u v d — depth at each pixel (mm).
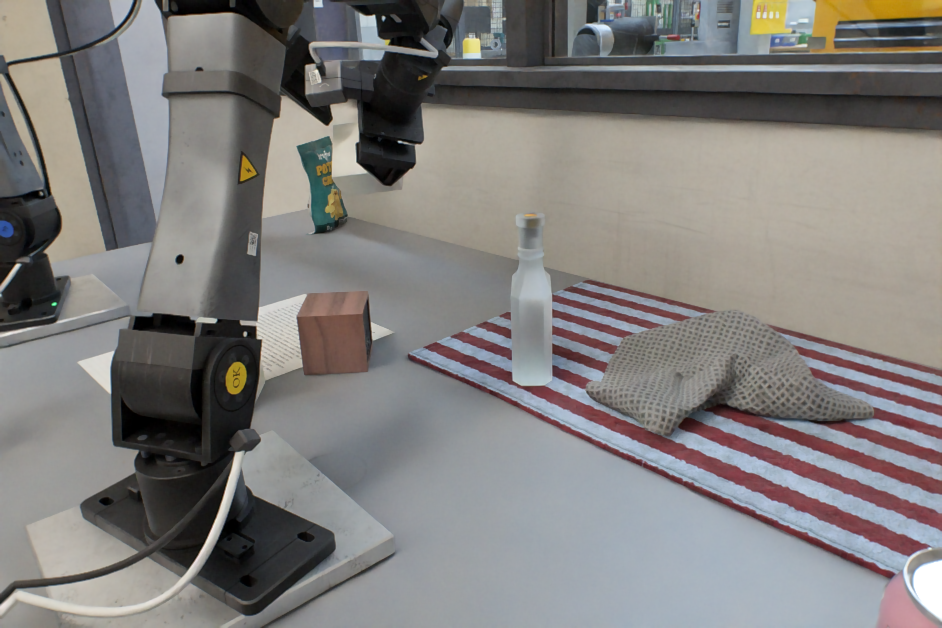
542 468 569
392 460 589
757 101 773
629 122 912
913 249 712
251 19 448
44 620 437
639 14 16221
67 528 496
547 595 440
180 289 436
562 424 624
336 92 765
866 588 435
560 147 1007
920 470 539
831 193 755
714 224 865
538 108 1001
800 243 794
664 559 466
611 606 429
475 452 595
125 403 453
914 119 669
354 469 579
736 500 514
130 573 450
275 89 473
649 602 431
